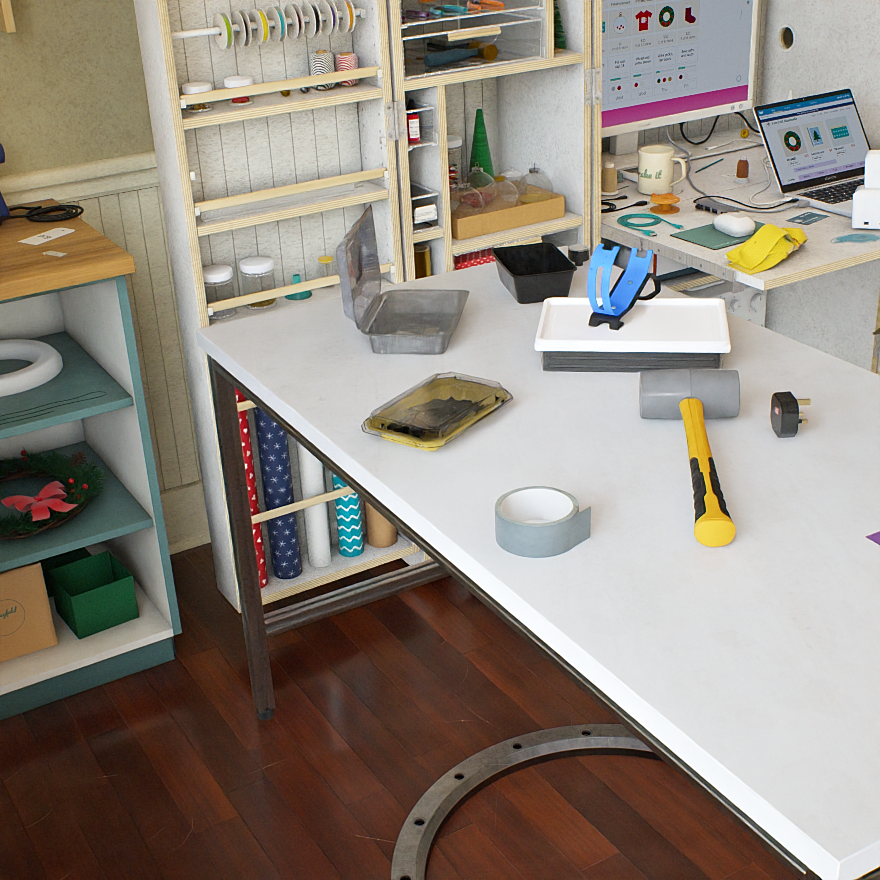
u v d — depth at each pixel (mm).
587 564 1472
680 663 1294
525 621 1418
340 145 2558
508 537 1495
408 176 2536
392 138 2487
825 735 1185
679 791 2309
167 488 3112
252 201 2390
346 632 2812
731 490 1612
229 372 2175
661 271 3209
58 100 2664
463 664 2685
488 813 2283
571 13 2643
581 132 2718
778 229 2515
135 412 2463
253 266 2471
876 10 3147
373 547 2874
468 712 2541
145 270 2890
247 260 2503
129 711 2598
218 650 2775
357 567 2814
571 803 2295
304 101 2371
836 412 1799
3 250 2371
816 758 1157
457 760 2414
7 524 2489
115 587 2650
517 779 2359
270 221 2422
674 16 3150
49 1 2588
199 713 2581
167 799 2357
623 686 1269
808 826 1082
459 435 1793
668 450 1720
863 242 2624
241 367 2059
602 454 1719
